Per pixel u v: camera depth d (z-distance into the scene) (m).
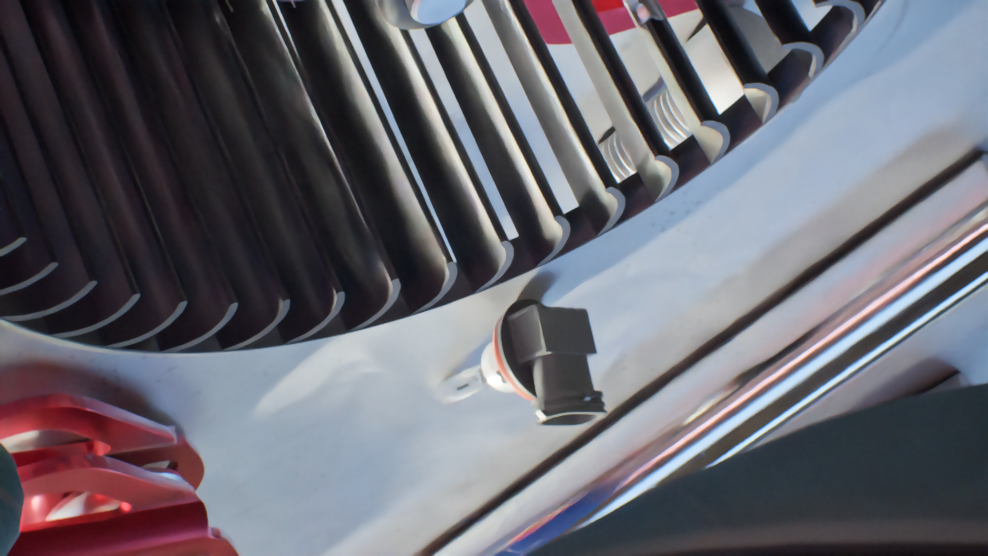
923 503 0.060
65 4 0.359
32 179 0.330
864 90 0.690
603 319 0.747
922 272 0.746
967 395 0.065
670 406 0.787
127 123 0.361
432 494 0.807
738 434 0.780
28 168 0.331
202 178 0.362
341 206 0.366
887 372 0.876
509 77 0.609
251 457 0.731
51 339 0.328
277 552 0.797
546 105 0.375
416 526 0.824
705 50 0.609
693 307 0.766
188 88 0.365
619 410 0.810
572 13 0.378
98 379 0.655
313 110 0.369
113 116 0.350
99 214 0.334
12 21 0.353
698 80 0.356
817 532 0.061
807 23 0.646
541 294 0.716
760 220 0.733
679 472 0.789
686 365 0.801
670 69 0.354
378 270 0.358
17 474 0.187
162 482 0.645
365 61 0.578
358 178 0.375
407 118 0.380
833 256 0.775
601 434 0.806
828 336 0.761
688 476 0.068
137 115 0.360
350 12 0.391
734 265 0.752
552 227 0.364
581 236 0.366
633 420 0.796
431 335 0.711
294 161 0.374
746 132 0.358
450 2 0.303
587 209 0.367
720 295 0.766
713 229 0.725
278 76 0.379
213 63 0.377
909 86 0.699
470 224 0.368
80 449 0.656
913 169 0.745
